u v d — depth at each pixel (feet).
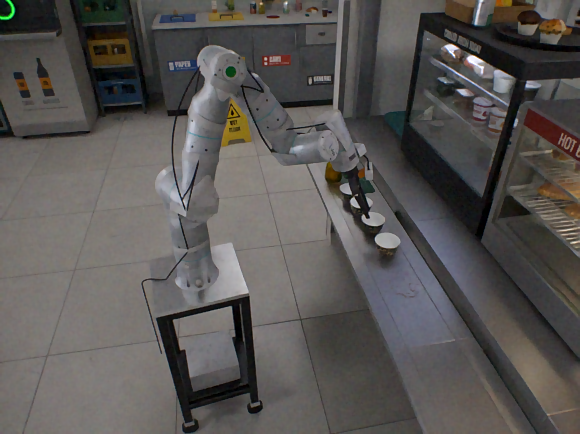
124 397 6.598
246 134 13.728
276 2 15.627
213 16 14.481
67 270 8.920
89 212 10.629
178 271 4.990
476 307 4.190
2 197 11.172
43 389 6.688
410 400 3.619
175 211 4.271
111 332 7.618
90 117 14.375
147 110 16.007
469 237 5.086
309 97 15.927
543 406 3.342
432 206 5.614
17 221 10.310
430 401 3.578
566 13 11.859
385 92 7.855
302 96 15.853
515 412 3.494
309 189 11.539
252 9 14.868
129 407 6.465
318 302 8.230
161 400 6.565
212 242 9.693
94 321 7.817
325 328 7.721
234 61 3.764
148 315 7.946
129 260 9.186
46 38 12.349
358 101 7.830
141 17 15.006
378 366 7.078
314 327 7.739
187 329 7.686
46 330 7.639
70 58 12.904
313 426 6.245
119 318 7.881
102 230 10.035
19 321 7.799
